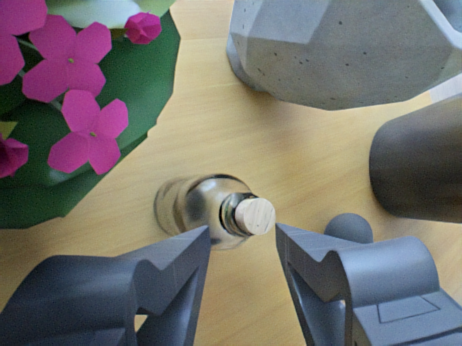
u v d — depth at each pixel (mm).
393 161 309
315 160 295
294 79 185
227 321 207
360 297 61
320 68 169
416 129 302
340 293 67
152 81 76
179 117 225
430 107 316
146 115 74
